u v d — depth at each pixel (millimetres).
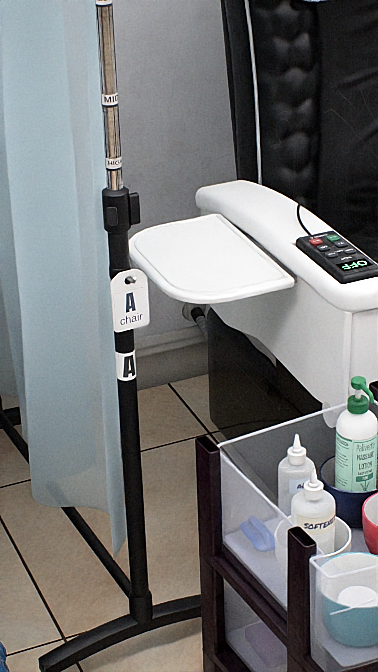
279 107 2634
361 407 2083
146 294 2221
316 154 2700
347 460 2113
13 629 2687
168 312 3404
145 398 3418
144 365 3425
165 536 2930
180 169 3246
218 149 3263
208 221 2523
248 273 2334
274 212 2454
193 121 3205
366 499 2091
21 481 3126
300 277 2306
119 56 3064
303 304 2340
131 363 2287
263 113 2650
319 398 2362
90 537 2706
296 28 2587
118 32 3039
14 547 2915
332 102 2692
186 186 3272
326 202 2747
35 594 2778
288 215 2438
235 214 2501
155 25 3066
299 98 2630
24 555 2888
